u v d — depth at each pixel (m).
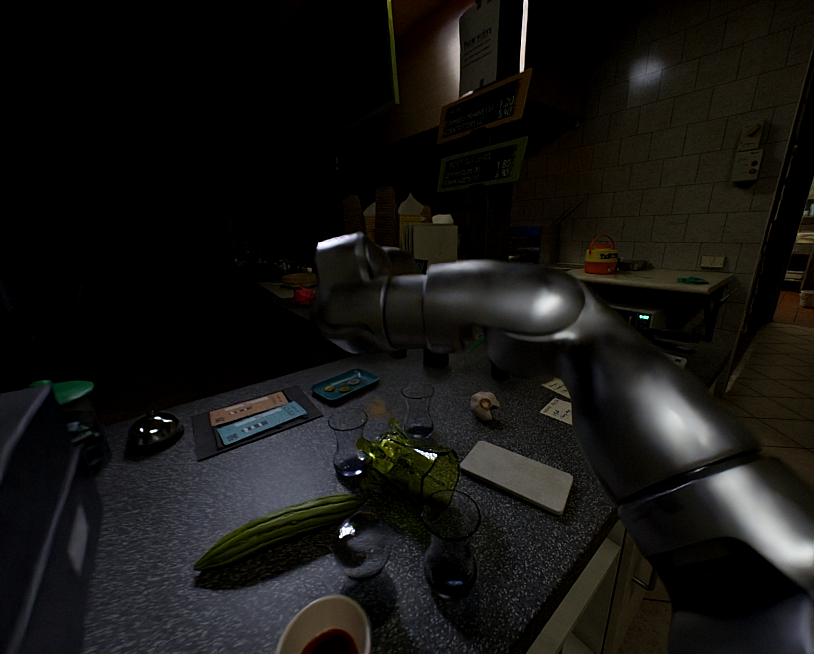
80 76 3.789
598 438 0.150
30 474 0.285
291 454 0.549
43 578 0.257
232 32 3.022
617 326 0.180
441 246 1.453
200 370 2.994
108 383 2.768
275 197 8.867
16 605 0.227
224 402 0.723
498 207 1.419
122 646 0.296
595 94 2.606
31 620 0.229
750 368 2.800
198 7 2.680
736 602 0.111
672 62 2.217
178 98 4.455
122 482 0.494
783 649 0.091
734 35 1.978
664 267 2.459
